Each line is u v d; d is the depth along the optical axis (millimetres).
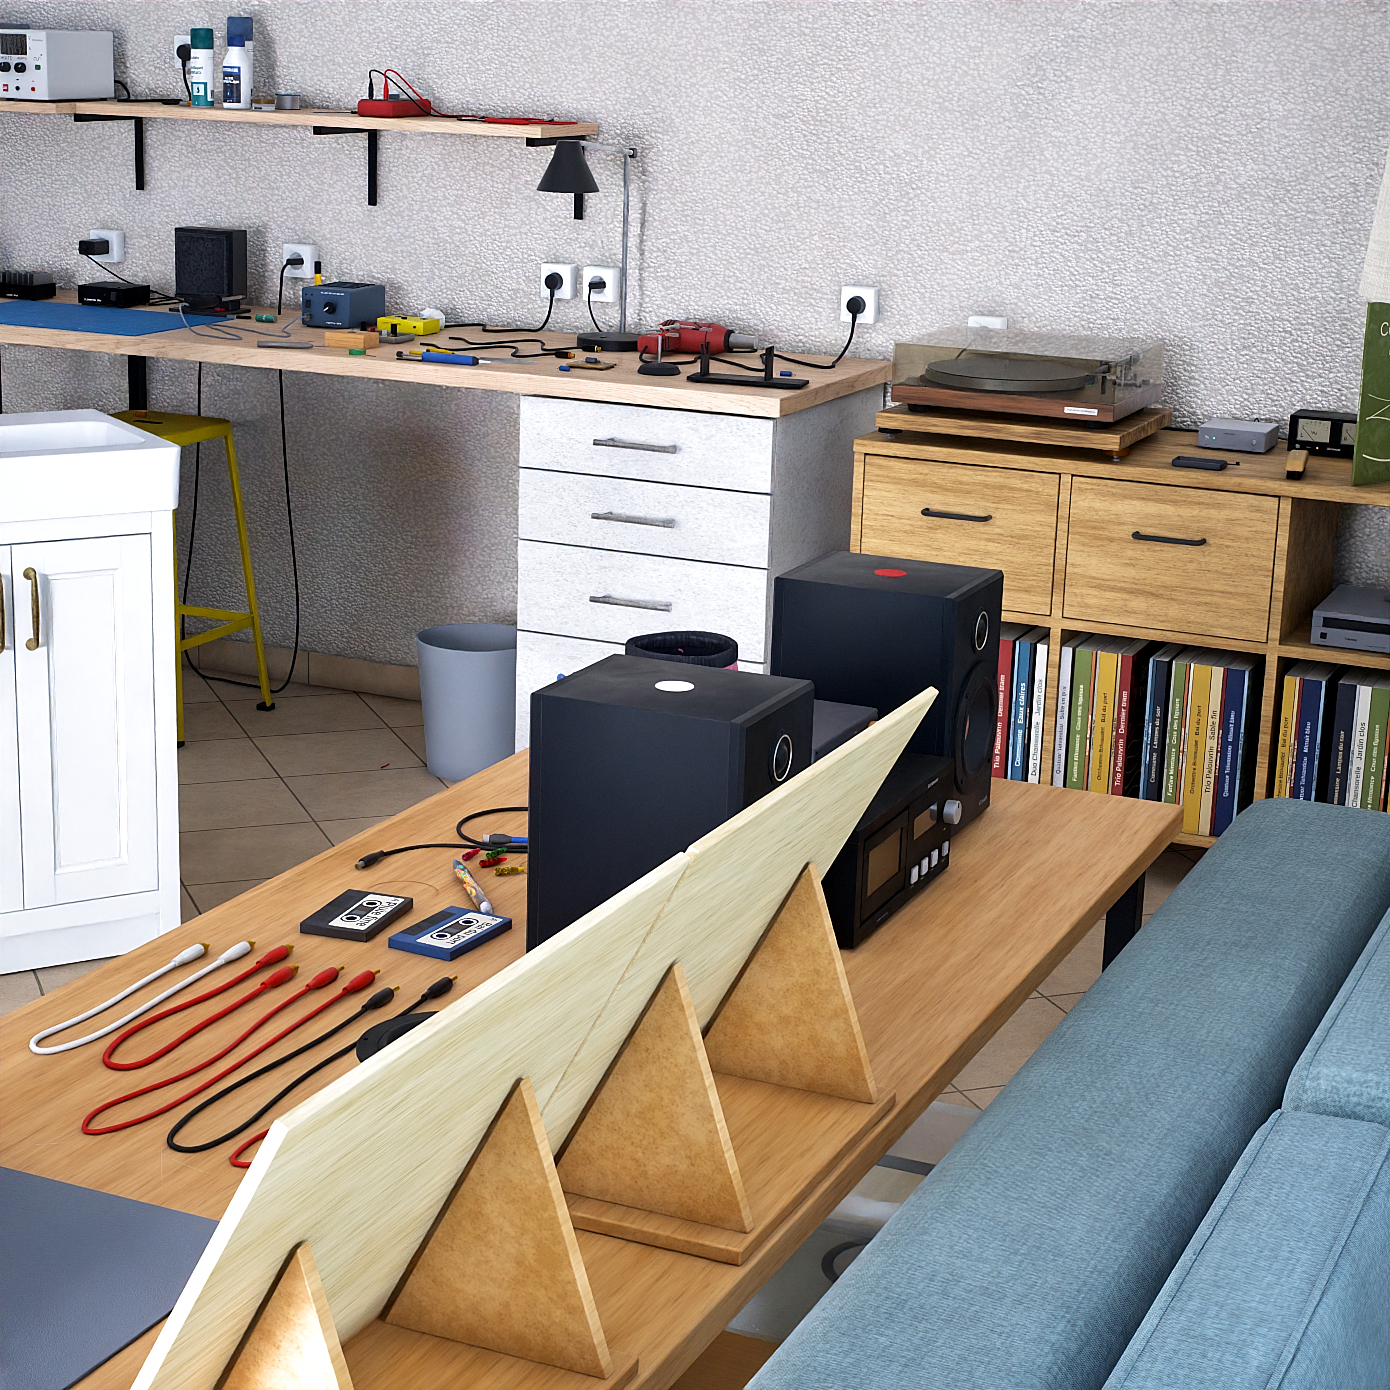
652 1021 1735
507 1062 1484
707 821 2093
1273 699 4648
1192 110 4970
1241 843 2477
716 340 5282
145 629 4169
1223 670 4683
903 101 5197
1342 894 2350
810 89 5270
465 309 5700
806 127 5291
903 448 4817
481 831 2603
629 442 4930
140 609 4156
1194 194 5004
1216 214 4996
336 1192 1329
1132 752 4845
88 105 5658
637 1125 1758
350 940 2292
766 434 4813
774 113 5312
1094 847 2614
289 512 5848
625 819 2124
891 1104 1977
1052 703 4819
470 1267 1573
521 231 5603
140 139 5921
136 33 5884
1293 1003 2102
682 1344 1630
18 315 5582
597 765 2123
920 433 4936
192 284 5734
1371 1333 1584
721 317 5459
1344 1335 1531
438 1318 1592
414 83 5628
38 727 4114
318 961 2240
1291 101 4892
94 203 6032
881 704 2578
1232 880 2369
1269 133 4921
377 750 5561
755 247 5393
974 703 2649
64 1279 1669
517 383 4976
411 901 2374
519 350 5297
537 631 5120
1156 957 2169
